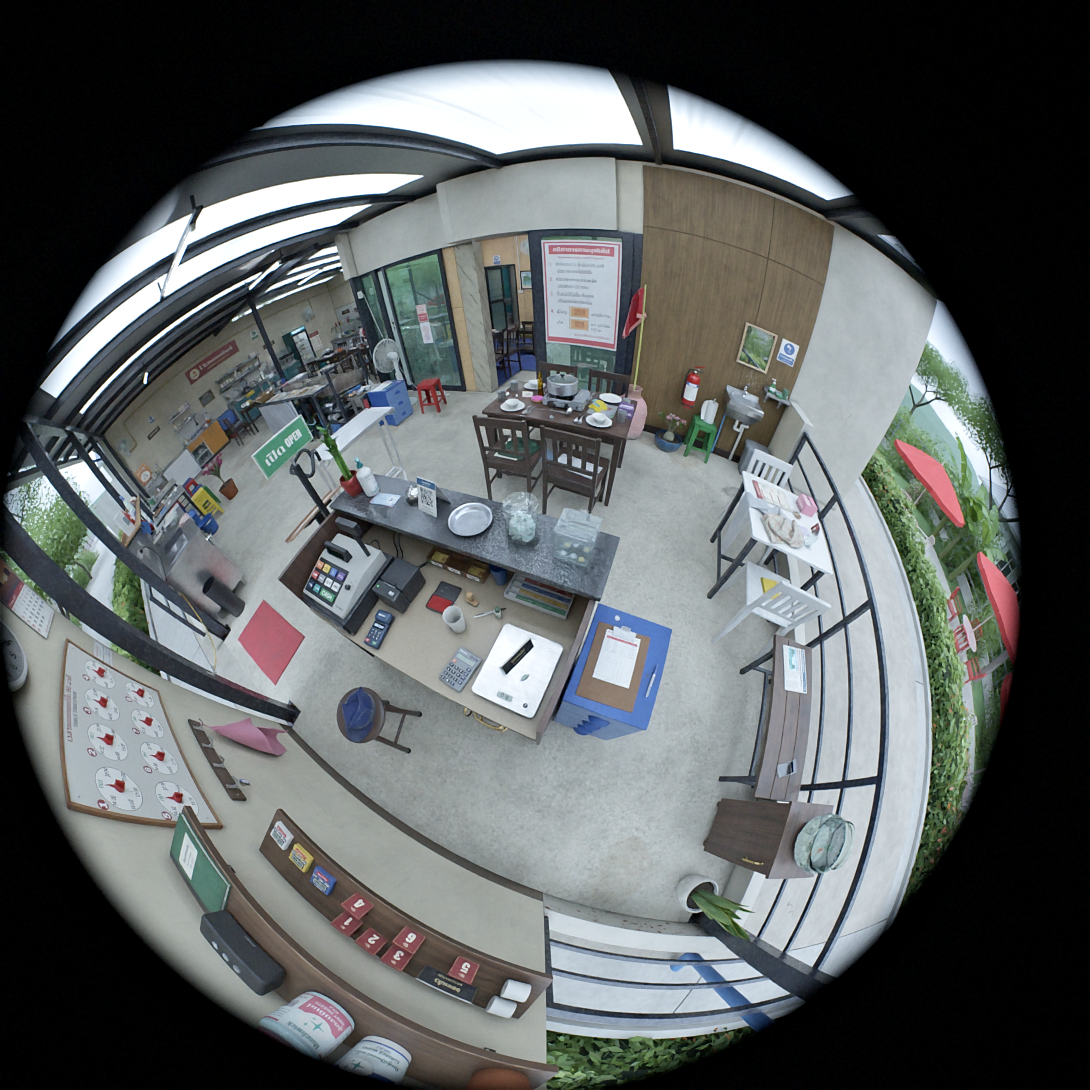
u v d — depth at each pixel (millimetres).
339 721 1279
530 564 1005
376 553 1248
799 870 446
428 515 1179
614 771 1455
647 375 2675
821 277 718
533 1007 241
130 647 590
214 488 4072
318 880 426
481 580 1304
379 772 1534
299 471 1156
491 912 758
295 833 512
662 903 920
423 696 1804
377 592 1206
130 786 209
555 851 1227
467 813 1390
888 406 1051
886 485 2166
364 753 1601
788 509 1446
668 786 1349
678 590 2051
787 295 1118
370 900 423
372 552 1253
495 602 1270
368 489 1256
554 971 451
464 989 256
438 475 3015
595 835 1256
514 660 1065
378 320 4345
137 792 220
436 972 294
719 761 1364
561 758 1536
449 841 1293
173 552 1692
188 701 840
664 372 2545
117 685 407
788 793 842
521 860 1211
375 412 2277
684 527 2374
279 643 2069
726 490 2615
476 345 3511
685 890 854
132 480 3201
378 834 1058
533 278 2234
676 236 1262
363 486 1239
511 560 1020
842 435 1728
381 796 1447
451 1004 214
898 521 1872
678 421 2929
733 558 2154
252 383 5524
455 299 2960
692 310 1831
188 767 495
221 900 156
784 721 1061
